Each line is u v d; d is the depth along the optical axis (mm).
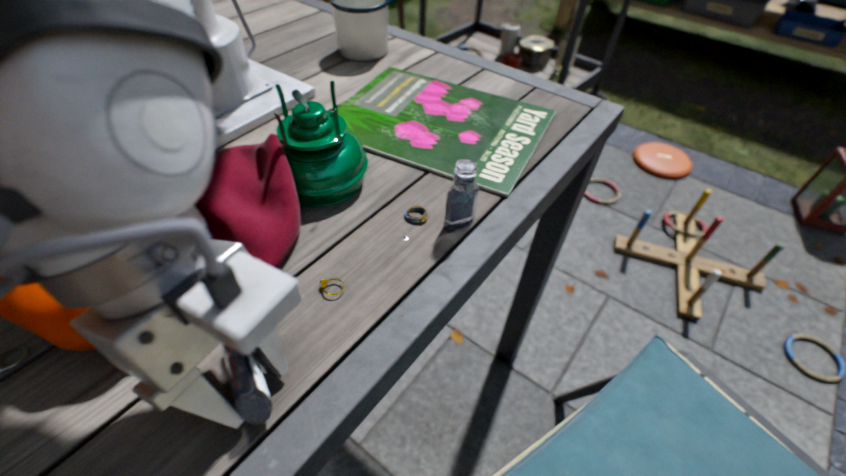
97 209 149
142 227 140
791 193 1658
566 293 1293
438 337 1178
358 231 418
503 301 1266
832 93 2206
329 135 411
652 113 2018
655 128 1920
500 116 560
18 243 173
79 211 149
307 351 330
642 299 1288
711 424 536
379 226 424
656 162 1715
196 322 179
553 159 509
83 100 134
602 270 1360
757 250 1441
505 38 1769
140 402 300
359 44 643
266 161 396
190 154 164
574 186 666
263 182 399
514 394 1075
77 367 316
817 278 1366
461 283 379
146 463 274
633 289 1313
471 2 2949
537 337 1188
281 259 376
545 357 1147
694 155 1803
